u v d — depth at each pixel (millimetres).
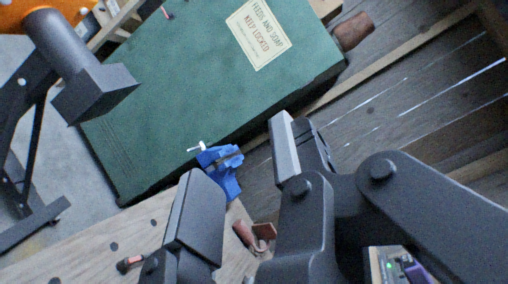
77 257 493
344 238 71
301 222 64
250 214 1887
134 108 1493
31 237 1237
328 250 58
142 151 1516
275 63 1218
